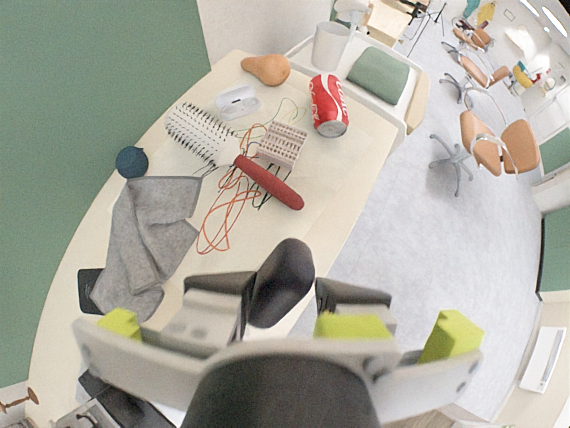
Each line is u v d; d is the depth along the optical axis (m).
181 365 0.050
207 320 0.070
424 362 0.061
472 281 1.180
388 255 1.216
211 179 0.333
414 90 0.467
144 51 0.226
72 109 0.185
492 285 1.171
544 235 1.245
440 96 1.620
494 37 1.925
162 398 0.053
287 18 0.474
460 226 1.280
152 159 0.339
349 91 0.437
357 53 0.504
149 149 0.344
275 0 0.372
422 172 1.366
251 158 0.343
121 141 0.307
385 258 1.212
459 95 1.581
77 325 0.052
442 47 2.007
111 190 0.325
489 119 1.652
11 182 0.139
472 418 0.429
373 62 0.444
